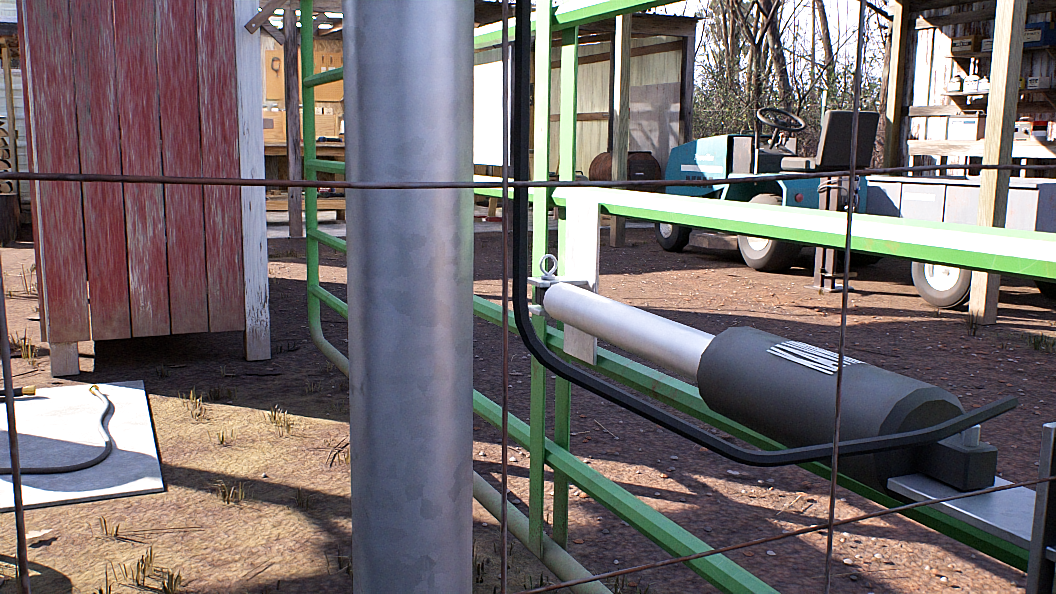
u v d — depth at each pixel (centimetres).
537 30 150.5
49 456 244.8
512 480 233.7
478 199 1245.8
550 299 132.7
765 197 617.1
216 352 369.7
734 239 658.9
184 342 387.2
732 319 452.7
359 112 40.4
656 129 1002.9
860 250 91.1
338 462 245.1
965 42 766.1
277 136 943.9
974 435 66.9
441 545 43.4
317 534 200.6
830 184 542.7
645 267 639.4
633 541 198.6
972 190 479.6
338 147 910.3
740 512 215.6
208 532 200.9
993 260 76.9
